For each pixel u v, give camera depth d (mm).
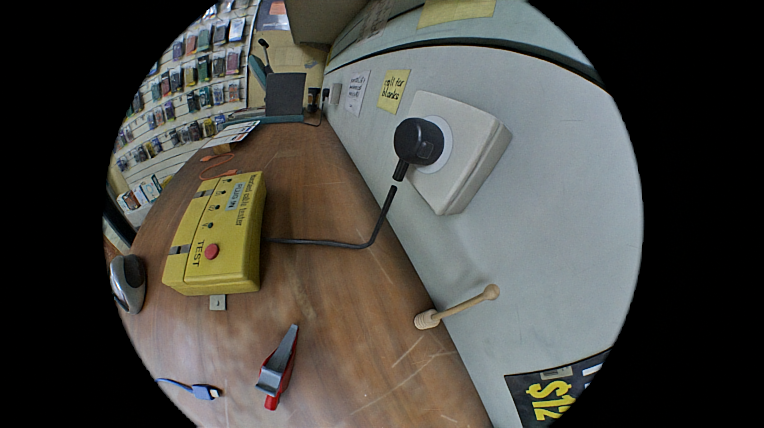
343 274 176
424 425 61
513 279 85
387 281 184
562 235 50
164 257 87
